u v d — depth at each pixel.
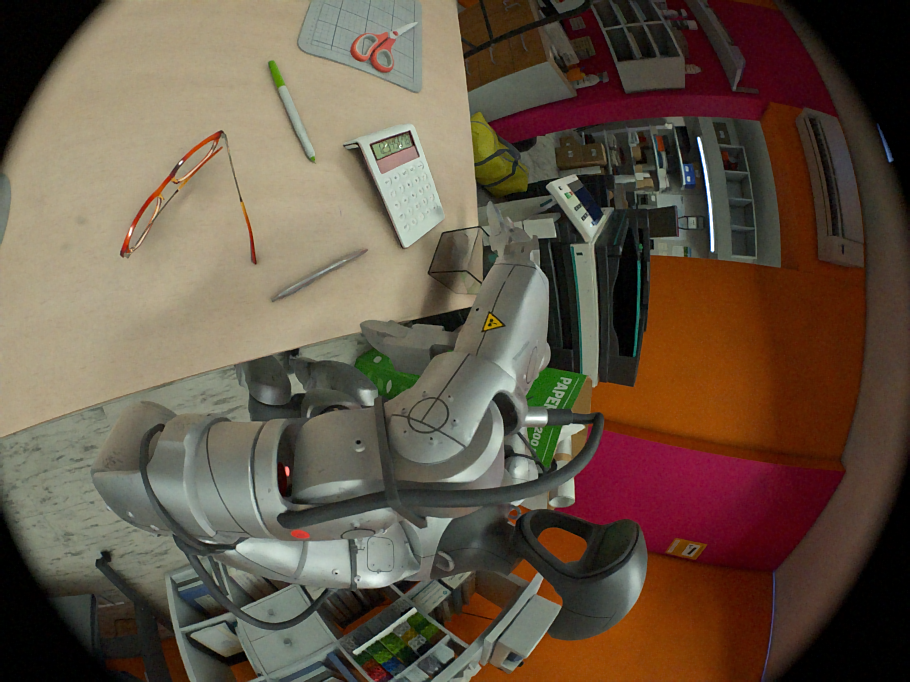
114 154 0.079
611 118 1.302
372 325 0.195
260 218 0.220
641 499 1.209
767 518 0.565
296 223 0.250
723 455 0.849
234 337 0.218
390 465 0.086
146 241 0.135
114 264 0.113
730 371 0.940
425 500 0.077
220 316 0.205
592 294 0.793
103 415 0.444
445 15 0.323
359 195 0.300
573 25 0.968
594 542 0.190
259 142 0.196
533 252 0.182
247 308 0.225
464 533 0.228
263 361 0.523
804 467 0.436
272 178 0.219
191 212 0.165
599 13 0.699
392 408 0.116
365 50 0.242
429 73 0.336
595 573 0.138
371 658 0.464
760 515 0.610
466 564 0.222
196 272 0.181
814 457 0.423
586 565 0.155
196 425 0.082
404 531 0.210
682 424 1.118
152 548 0.490
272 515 0.076
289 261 0.252
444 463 0.091
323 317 0.292
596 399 1.495
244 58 0.141
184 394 0.746
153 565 0.456
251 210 0.211
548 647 0.734
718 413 0.971
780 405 0.684
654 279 1.258
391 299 0.361
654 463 1.146
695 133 1.999
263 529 0.076
